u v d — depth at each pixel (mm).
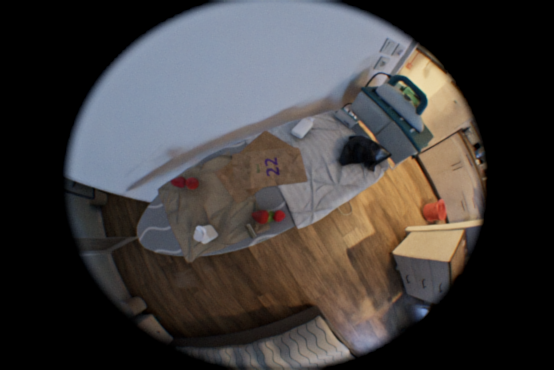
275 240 1199
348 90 509
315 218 398
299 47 245
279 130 477
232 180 415
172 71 183
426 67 815
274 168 431
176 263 1059
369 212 1314
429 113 1016
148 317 632
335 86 456
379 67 376
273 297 1026
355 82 463
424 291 637
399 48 253
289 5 115
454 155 924
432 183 1440
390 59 326
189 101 280
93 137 164
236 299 997
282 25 170
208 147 496
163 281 973
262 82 330
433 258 598
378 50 282
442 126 930
